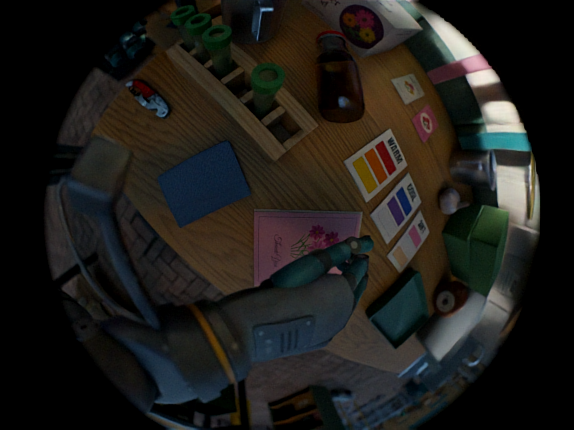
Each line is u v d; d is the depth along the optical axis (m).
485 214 0.233
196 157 0.181
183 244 0.204
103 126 0.134
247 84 0.161
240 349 0.071
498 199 0.243
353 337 0.318
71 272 0.494
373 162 0.237
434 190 0.286
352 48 0.192
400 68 0.217
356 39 0.169
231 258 0.222
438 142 0.268
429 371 0.849
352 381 2.041
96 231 0.829
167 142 0.174
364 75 0.208
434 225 0.306
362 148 0.229
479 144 0.178
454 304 0.289
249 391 1.551
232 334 0.074
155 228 0.190
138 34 0.061
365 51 0.180
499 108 0.118
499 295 0.333
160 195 0.185
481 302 0.275
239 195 0.204
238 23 0.117
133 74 0.658
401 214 0.269
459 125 0.269
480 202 0.331
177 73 0.152
